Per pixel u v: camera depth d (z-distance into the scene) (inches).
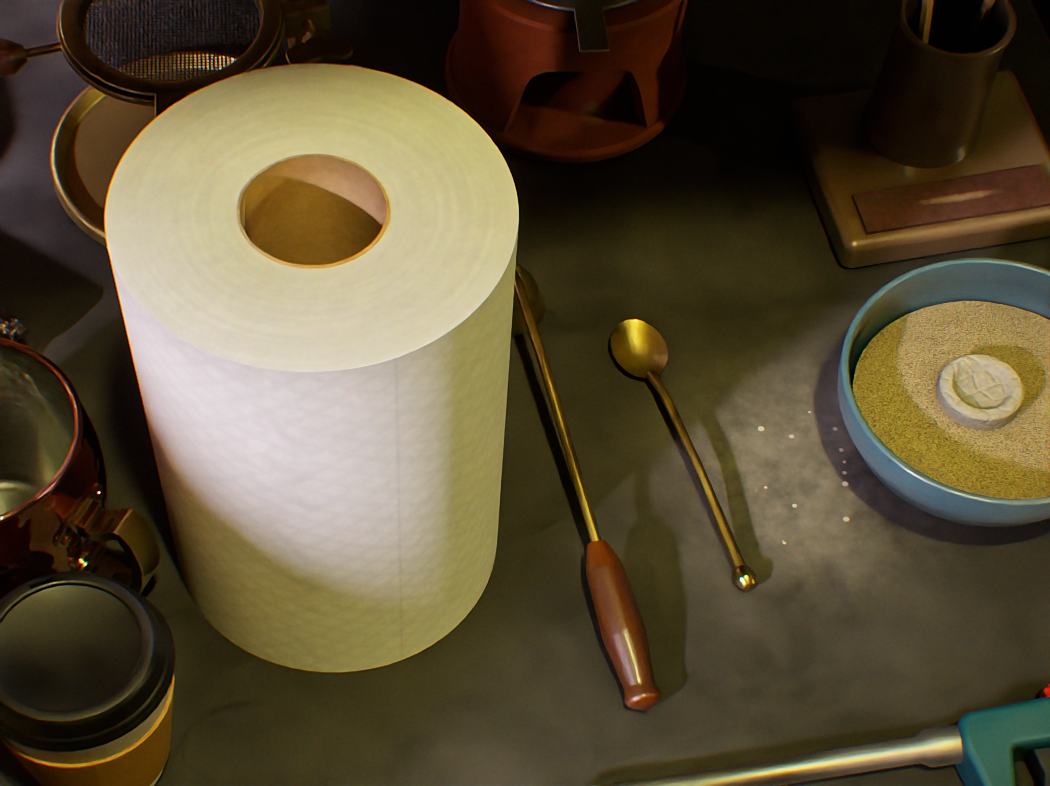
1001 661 33.50
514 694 32.86
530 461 35.08
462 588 32.43
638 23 35.35
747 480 35.05
